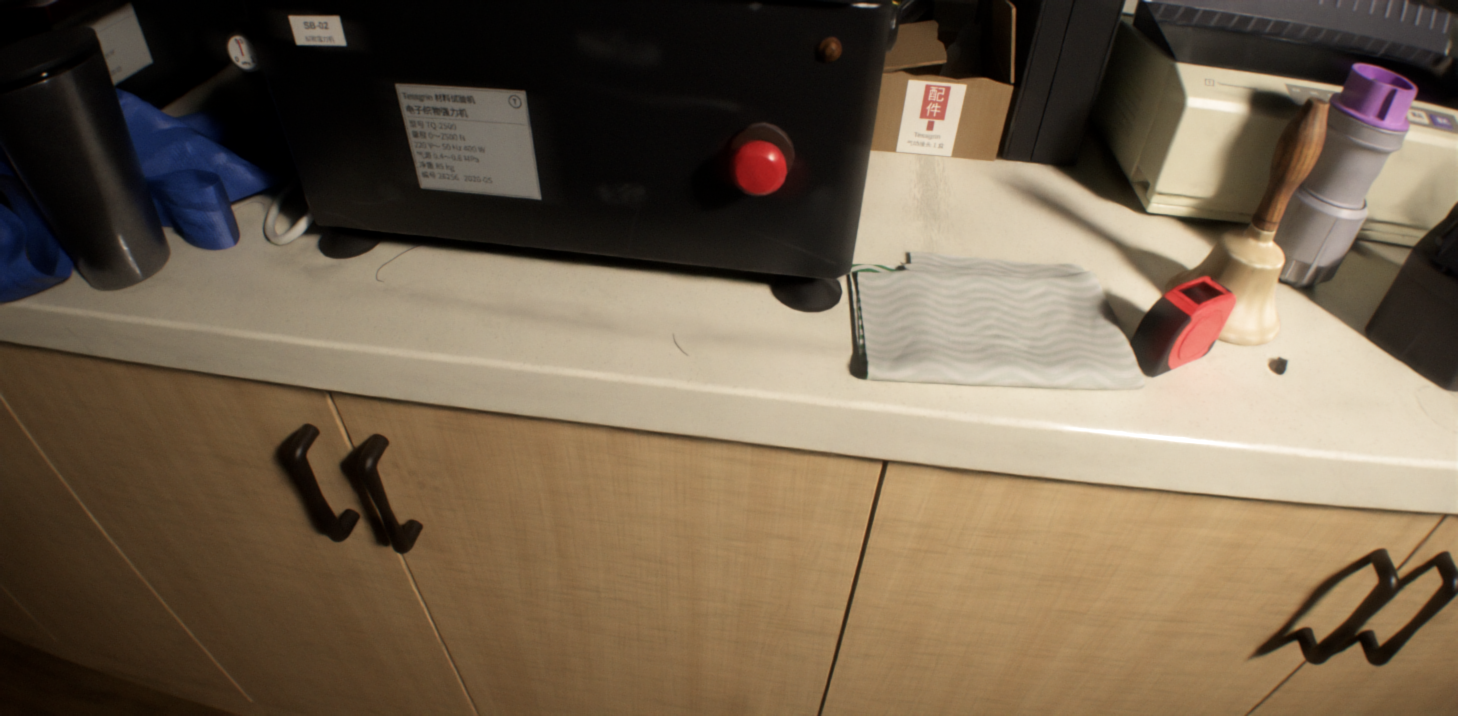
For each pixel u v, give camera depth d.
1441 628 0.540
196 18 0.743
